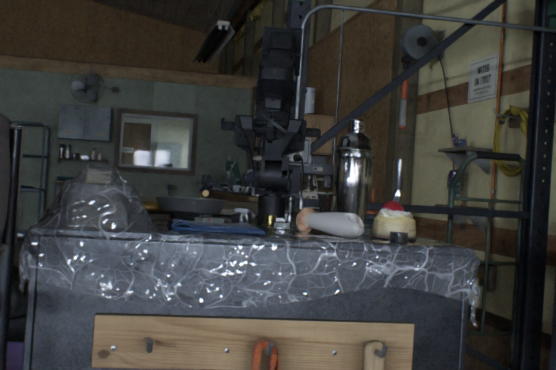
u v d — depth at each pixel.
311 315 1.176
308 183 5.897
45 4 15.204
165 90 10.873
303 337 1.156
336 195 1.543
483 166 3.981
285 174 1.653
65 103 10.613
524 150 3.646
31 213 10.530
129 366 1.107
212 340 1.129
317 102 7.172
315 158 6.654
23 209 10.510
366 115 5.644
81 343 1.111
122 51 15.490
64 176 10.564
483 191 4.038
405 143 5.051
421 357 1.210
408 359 1.187
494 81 3.983
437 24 4.808
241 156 11.081
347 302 1.187
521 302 3.002
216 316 1.144
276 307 1.166
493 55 4.014
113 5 15.337
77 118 10.375
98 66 10.694
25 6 15.132
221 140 11.025
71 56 15.301
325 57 6.982
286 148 1.230
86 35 15.355
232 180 10.507
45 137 10.564
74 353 1.110
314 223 1.328
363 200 1.578
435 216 4.642
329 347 1.163
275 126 1.292
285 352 1.150
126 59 15.505
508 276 3.718
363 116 5.716
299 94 2.751
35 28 15.169
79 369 1.111
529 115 3.014
